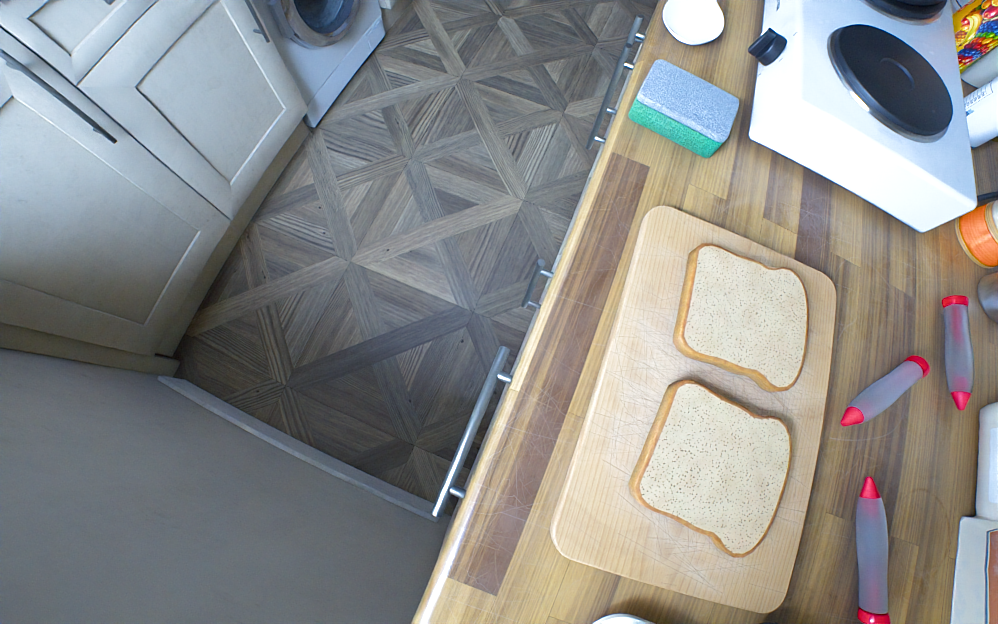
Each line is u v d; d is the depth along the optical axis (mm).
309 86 1230
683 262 300
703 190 333
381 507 898
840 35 300
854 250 329
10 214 538
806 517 266
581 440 263
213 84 851
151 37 644
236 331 1170
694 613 246
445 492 358
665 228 307
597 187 328
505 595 245
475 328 1213
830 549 260
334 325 1192
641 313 288
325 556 555
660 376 276
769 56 334
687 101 320
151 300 934
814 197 341
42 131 539
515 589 247
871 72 290
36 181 560
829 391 292
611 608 246
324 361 1163
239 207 1122
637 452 262
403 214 1300
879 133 282
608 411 268
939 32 337
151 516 422
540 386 282
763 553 247
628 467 259
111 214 736
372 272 1242
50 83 518
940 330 314
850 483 274
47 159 564
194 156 889
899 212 323
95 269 744
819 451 279
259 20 840
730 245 307
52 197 597
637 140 343
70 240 663
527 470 267
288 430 1105
